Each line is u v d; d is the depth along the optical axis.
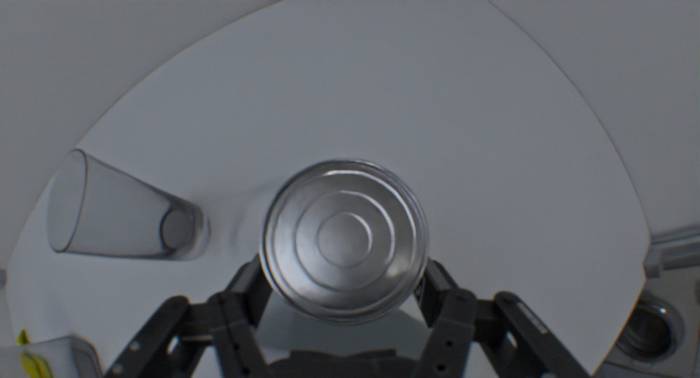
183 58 0.275
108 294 0.187
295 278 0.103
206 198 0.221
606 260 0.206
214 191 0.223
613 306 0.188
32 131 0.139
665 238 0.173
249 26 0.289
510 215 0.221
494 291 0.202
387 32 0.283
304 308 0.099
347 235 0.108
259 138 0.238
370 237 0.108
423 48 0.276
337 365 0.053
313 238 0.107
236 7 0.274
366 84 0.257
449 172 0.231
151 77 0.269
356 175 0.115
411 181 0.228
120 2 0.141
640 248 0.208
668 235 0.168
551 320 0.191
